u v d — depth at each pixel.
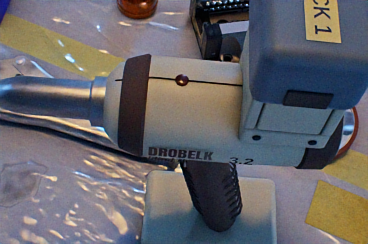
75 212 0.545
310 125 0.352
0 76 0.592
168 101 0.366
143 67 0.374
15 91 0.377
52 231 0.534
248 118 0.347
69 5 0.667
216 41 0.624
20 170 0.560
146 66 0.374
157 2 0.676
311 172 0.597
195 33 0.666
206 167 0.426
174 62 0.383
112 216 0.548
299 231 0.563
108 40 0.649
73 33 0.648
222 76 0.378
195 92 0.369
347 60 0.294
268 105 0.335
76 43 0.642
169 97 0.366
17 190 0.549
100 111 0.379
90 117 0.381
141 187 0.566
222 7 0.663
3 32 0.638
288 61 0.292
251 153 0.381
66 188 0.556
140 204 0.557
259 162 0.391
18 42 0.633
